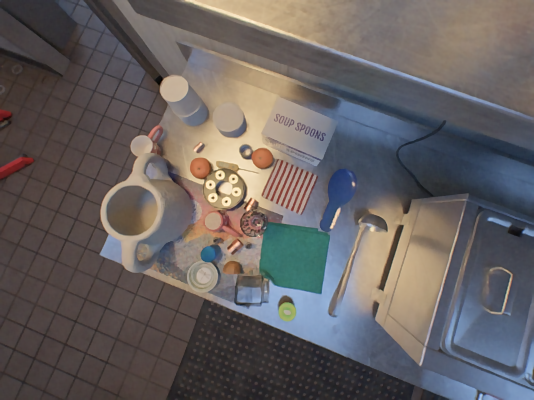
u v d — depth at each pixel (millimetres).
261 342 1538
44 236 1648
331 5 179
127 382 1527
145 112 1753
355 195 761
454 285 501
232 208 743
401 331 568
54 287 1605
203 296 728
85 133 1737
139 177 586
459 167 769
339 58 179
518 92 169
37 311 1587
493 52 173
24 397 1523
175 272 736
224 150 784
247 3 180
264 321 717
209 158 781
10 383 1534
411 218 703
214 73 818
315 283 722
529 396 473
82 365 1543
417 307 546
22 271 1620
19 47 1505
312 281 721
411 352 514
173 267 738
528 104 168
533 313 490
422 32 176
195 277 724
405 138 775
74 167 1707
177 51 841
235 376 1525
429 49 174
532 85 170
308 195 756
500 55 173
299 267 725
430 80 171
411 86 179
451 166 770
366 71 181
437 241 562
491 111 173
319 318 716
